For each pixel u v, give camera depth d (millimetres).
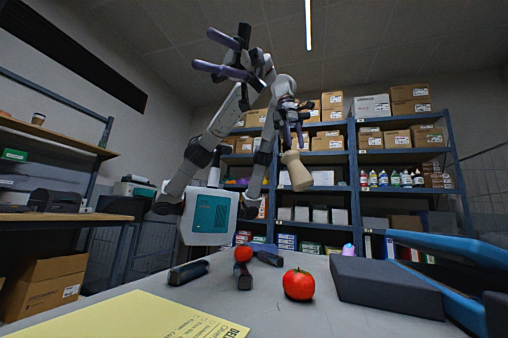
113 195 2034
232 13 1842
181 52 2348
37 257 1380
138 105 2498
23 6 1495
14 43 1425
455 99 2239
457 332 250
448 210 1954
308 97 2855
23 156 1346
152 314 233
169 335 197
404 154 1958
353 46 2090
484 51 2030
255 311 264
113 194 2035
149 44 2268
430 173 1738
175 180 782
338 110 2189
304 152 2135
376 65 2316
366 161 2273
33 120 1342
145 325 211
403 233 436
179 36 2133
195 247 1063
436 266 463
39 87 1531
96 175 1919
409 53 2122
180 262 1012
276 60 2352
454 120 2186
